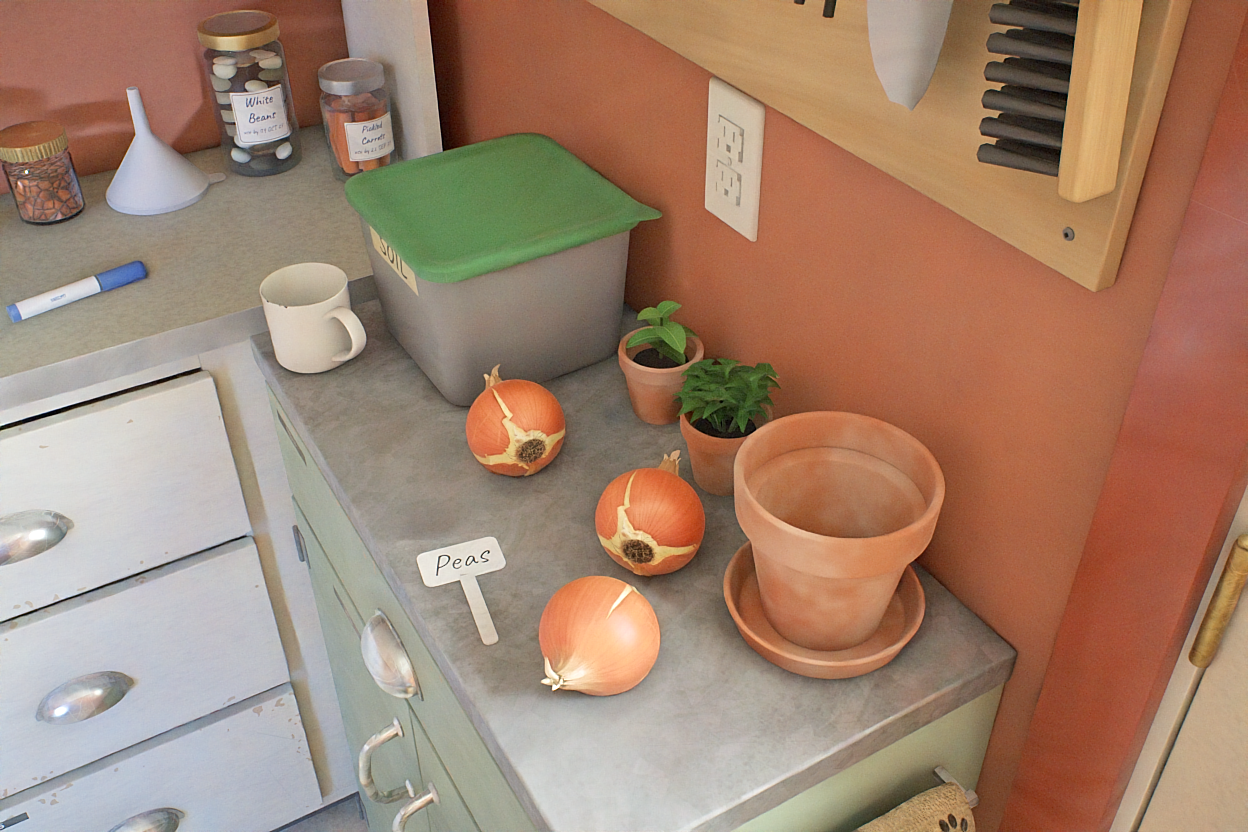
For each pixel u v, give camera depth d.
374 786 1.133
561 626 0.761
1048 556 0.773
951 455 0.827
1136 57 0.580
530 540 0.919
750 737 0.770
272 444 1.312
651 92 1.028
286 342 1.078
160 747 1.434
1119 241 0.634
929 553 0.885
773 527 0.742
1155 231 0.623
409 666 0.965
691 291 1.076
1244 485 0.621
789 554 0.746
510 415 0.931
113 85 1.399
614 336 1.100
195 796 1.506
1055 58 0.569
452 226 1.015
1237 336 0.581
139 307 1.195
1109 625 0.721
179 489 1.260
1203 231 0.580
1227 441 0.605
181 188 1.364
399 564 0.900
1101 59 0.548
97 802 1.428
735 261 0.995
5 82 1.339
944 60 0.691
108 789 1.426
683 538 0.848
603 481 0.974
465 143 1.453
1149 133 0.598
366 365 1.110
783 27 0.812
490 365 1.038
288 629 1.465
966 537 0.841
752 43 0.849
